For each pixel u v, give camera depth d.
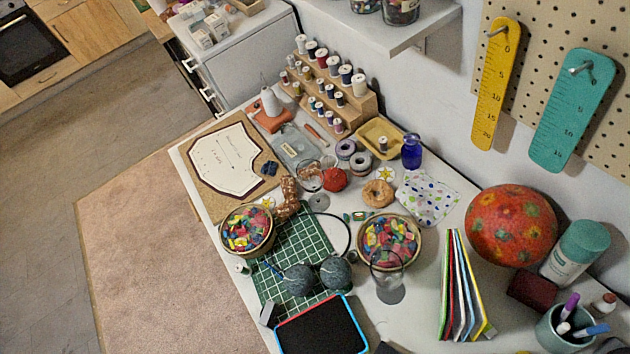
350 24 0.670
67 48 3.086
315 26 1.213
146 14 1.675
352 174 1.017
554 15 0.473
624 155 0.502
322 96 1.160
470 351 0.692
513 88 0.609
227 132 1.230
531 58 0.544
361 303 0.797
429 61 0.802
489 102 0.639
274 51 1.304
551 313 0.616
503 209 0.672
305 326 0.756
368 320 0.772
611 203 0.597
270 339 0.796
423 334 0.730
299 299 0.832
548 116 0.545
